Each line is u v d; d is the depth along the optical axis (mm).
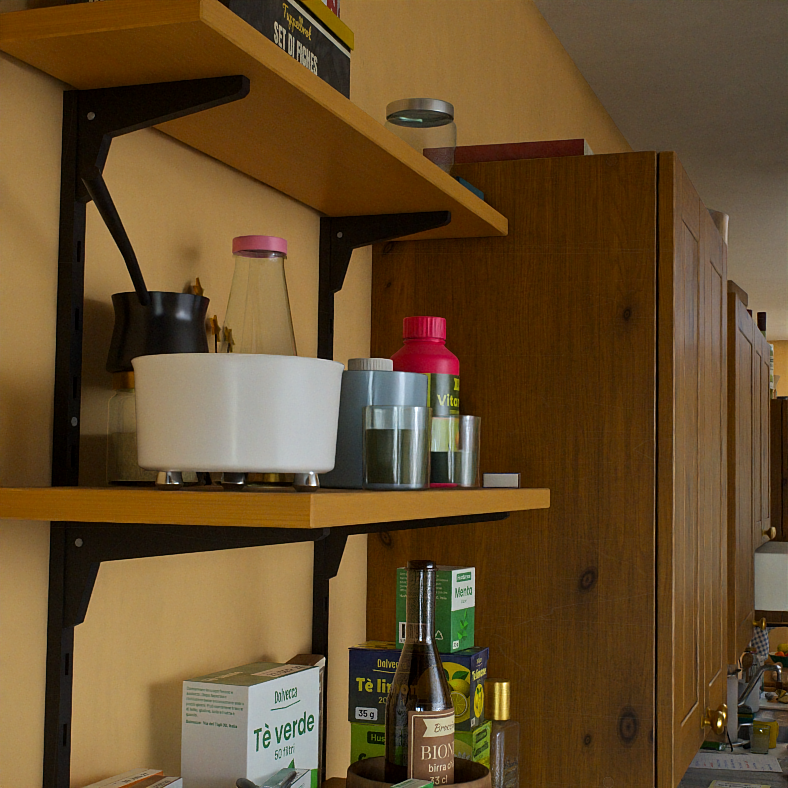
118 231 889
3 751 891
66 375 947
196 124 1050
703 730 1703
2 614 891
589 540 1469
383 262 1571
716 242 1900
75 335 955
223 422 795
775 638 8001
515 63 2254
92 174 841
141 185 1068
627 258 1473
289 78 930
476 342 1526
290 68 932
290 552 1345
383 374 1024
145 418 822
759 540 3153
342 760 1478
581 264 1490
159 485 820
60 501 818
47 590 940
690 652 1592
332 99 1007
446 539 1524
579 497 1475
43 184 938
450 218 1387
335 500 795
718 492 1929
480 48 2042
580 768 1457
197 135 1084
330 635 1446
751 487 2945
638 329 1464
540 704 1476
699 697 1661
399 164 1175
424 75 1774
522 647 1487
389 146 1130
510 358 1512
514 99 2246
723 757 1916
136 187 1060
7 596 896
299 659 1245
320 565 1399
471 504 1077
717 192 3947
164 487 819
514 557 1496
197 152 1159
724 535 1990
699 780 1772
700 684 1673
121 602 1035
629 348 1467
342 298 1486
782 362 8084
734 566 2527
